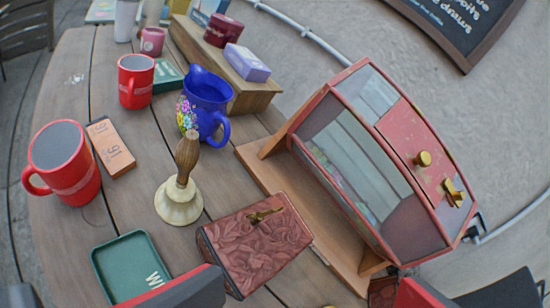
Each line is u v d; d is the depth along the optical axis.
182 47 0.464
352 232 0.391
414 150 0.187
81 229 0.112
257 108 0.494
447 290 0.423
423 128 0.194
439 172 0.180
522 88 0.159
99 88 0.225
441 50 0.297
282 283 0.239
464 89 0.295
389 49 0.392
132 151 0.223
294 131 0.259
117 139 0.201
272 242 0.184
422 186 0.177
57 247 0.074
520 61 0.137
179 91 0.375
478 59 0.228
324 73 0.538
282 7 0.525
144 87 0.249
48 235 0.069
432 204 0.171
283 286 0.236
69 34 0.194
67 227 0.097
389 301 0.245
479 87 0.262
